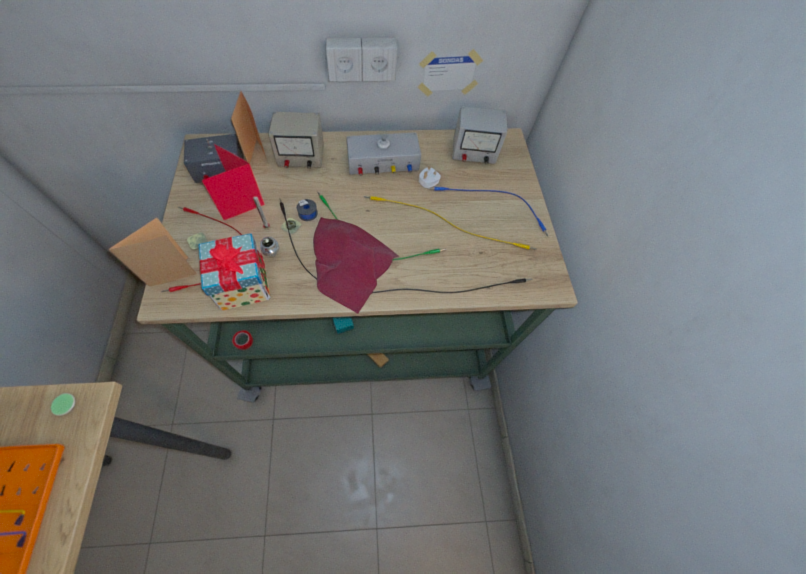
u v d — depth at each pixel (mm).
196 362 1646
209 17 857
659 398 702
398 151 993
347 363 1495
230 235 931
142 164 1219
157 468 1452
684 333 642
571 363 998
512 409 1416
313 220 958
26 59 916
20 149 1144
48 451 670
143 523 1369
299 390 1600
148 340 1687
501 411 1508
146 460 1464
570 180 971
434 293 869
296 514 1393
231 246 785
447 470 1472
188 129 1113
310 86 1009
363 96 1049
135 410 1548
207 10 844
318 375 1471
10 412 701
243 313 836
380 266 891
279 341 1175
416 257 913
